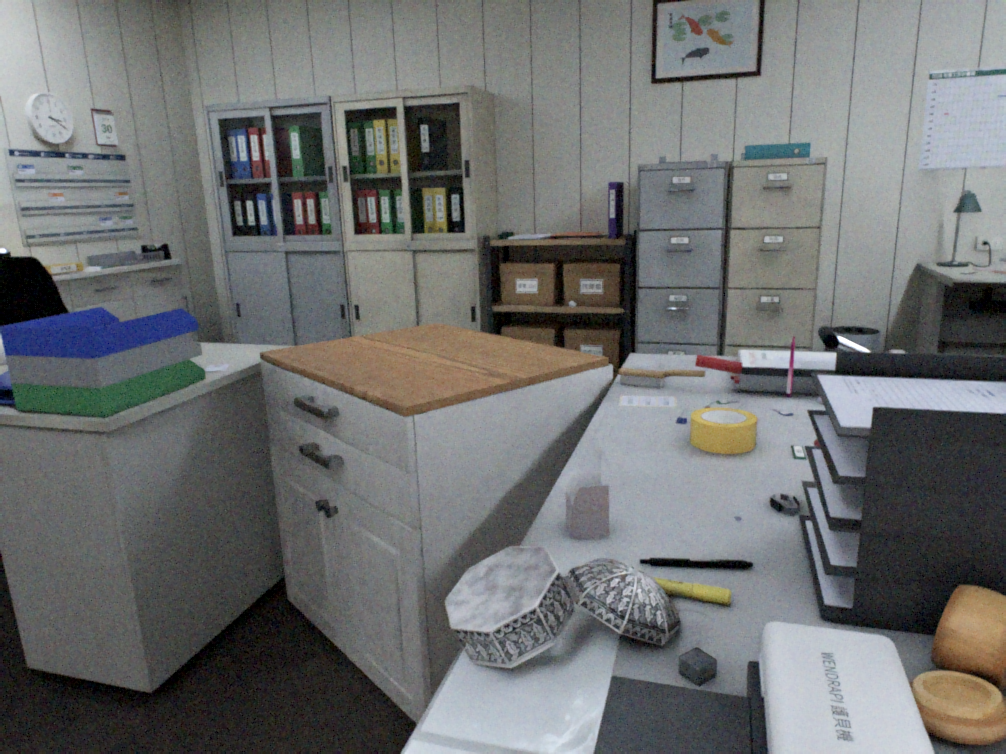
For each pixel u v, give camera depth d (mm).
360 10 4595
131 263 4301
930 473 704
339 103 4325
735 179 3643
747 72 4039
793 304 3714
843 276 4180
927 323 3873
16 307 3361
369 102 4270
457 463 1559
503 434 1633
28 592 1797
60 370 1588
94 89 4319
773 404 1538
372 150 4476
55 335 1567
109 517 1651
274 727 1675
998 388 849
